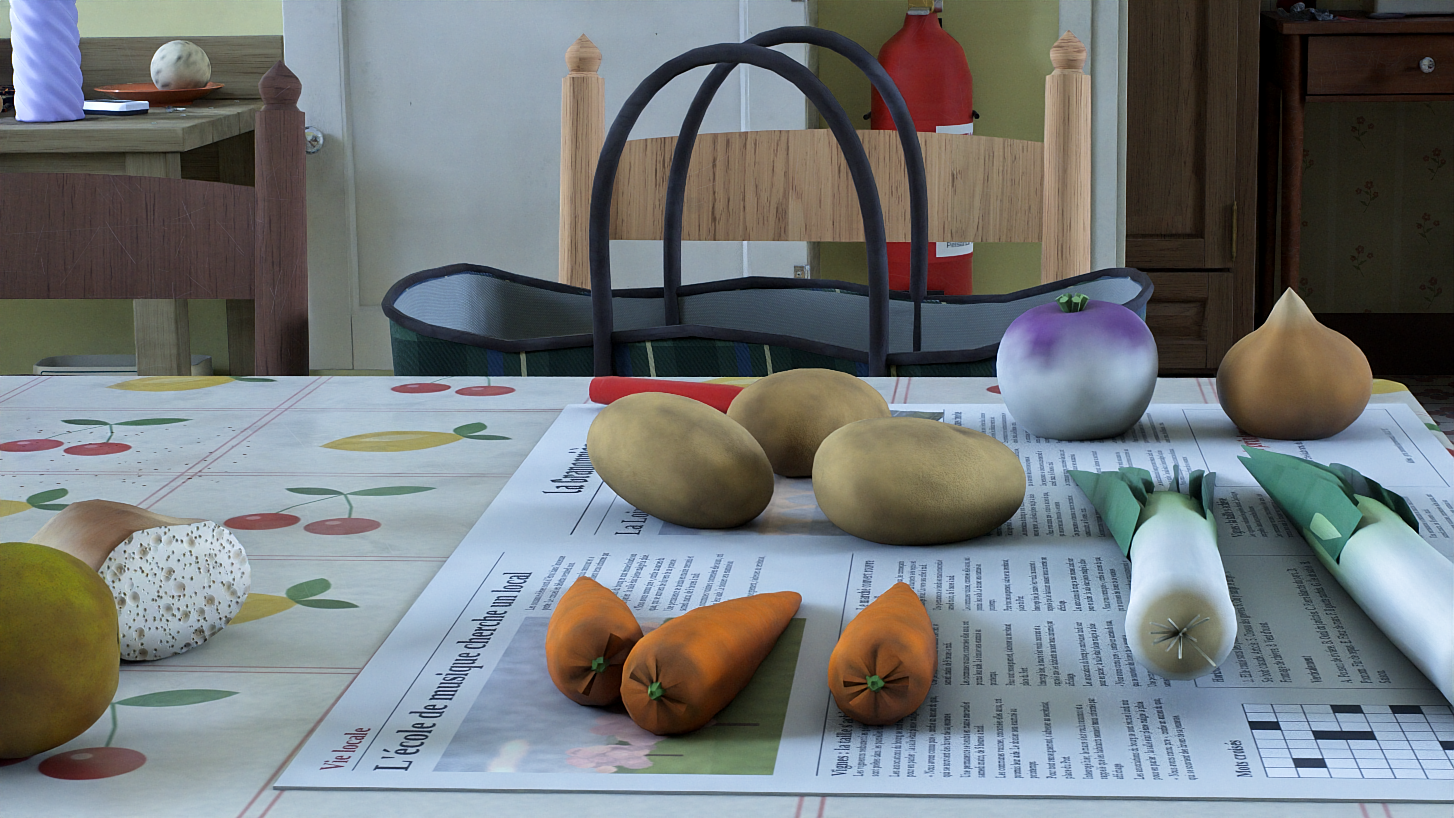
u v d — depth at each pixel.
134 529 0.878
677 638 0.799
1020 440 1.218
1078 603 0.937
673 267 1.675
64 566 0.775
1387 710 0.809
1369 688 0.832
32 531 1.076
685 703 0.787
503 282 1.702
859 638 0.793
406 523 1.079
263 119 1.548
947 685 0.842
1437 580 0.835
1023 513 1.074
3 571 0.766
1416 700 0.819
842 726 0.802
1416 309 5.614
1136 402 1.209
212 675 0.870
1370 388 1.211
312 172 2.881
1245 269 5.138
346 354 2.914
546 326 1.706
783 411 1.119
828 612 0.930
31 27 2.732
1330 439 1.209
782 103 2.817
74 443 1.252
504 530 1.060
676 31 2.821
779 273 2.850
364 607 0.951
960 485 1.013
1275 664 0.859
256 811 0.739
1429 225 5.580
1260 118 5.540
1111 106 2.964
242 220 1.566
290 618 0.938
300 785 0.757
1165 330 5.159
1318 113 5.561
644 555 1.016
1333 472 1.019
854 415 1.131
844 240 1.803
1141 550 0.892
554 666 0.819
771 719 0.810
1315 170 5.583
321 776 0.764
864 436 1.023
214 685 0.859
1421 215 5.578
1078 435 1.212
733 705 0.825
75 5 2.758
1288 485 1.024
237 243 1.568
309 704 0.837
